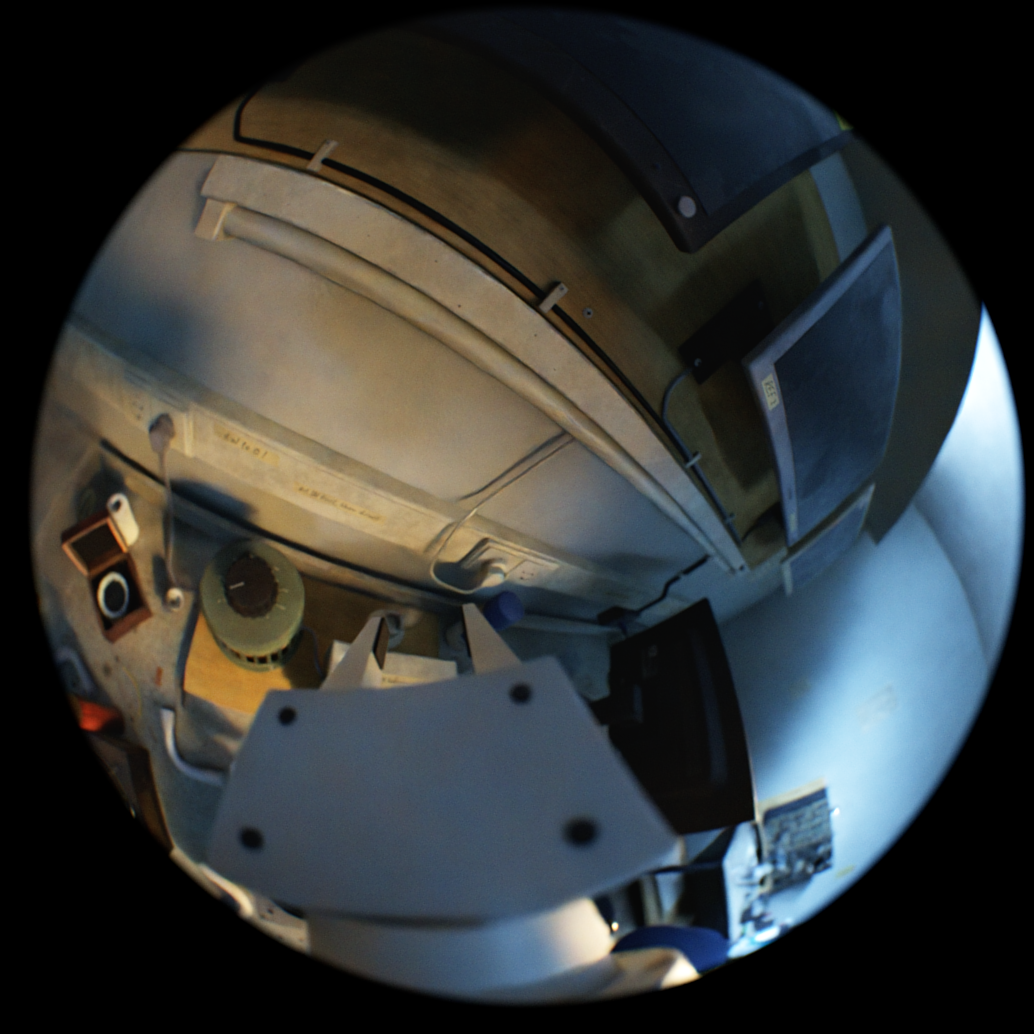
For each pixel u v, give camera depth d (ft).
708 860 2.335
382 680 0.993
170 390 0.460
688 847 2.924
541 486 1.310
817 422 0.597
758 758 3.311
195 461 0.779
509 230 0.531
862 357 0.415
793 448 0.668
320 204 0.279
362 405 0.874
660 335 0.797
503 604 1.458
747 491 1.547
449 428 1.016
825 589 3.835
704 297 0.694
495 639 0.409
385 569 1.598
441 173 0.381
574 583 1.863
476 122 0.277
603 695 2.348
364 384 0.822
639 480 1.089
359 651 0.371
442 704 0.217
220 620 0.593
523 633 2.238
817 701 2.990
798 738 2.891
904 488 1.124
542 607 2.341
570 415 0.835
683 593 2.880
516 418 1.034
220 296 0.419
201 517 0.868
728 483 1.445
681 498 1.177
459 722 0.198
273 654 0.849
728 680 1.296
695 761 0.986
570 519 1.522
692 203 0.231
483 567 1.463
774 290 0.641
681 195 0.228
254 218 0.239
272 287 0.492
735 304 0.694
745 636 4.929
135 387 0.329
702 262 0.603
